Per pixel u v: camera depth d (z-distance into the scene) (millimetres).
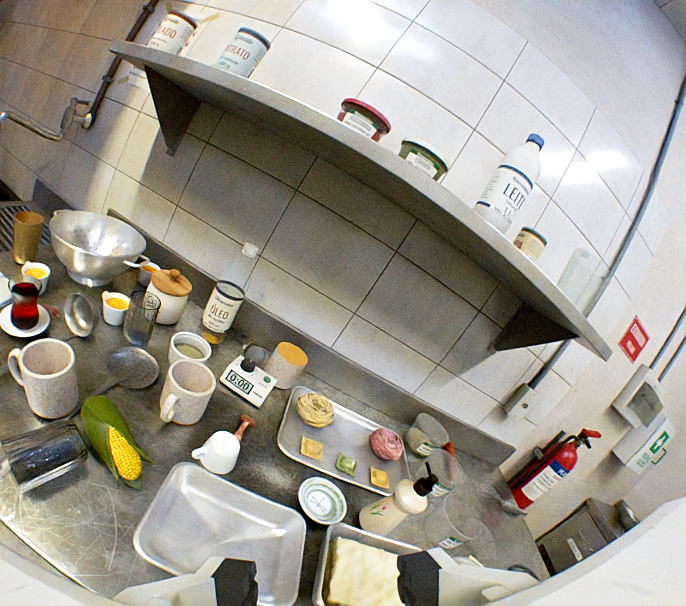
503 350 702
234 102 448
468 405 816
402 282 720
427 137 605
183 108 576
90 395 331
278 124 478
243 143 642
